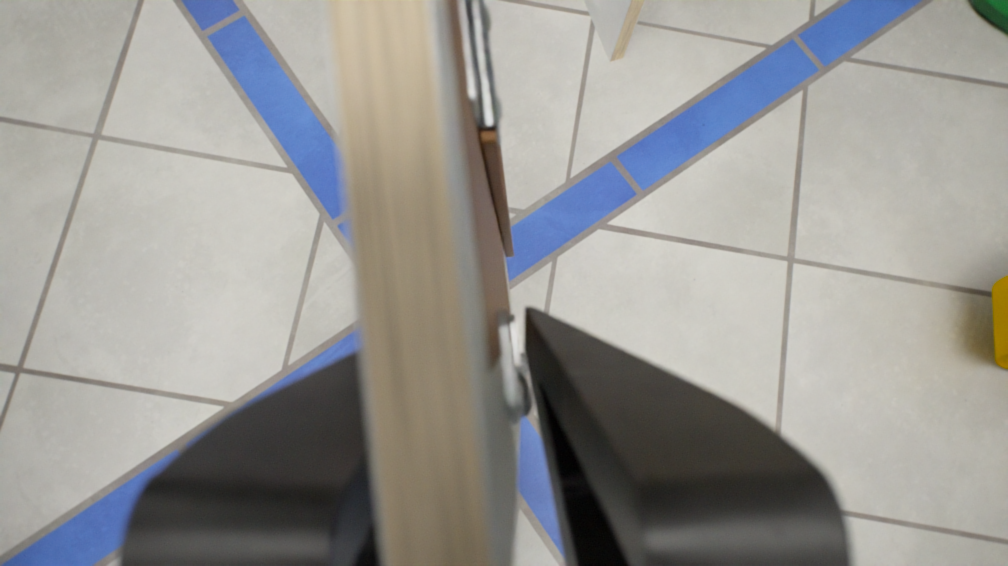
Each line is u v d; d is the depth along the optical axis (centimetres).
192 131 41.7
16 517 36.5
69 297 39.2
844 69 44.6
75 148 41.1
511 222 41.4
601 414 9.0
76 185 40.6
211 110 42.0
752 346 40.4
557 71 43.7
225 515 7.0
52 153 41.0
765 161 43.0
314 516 7.0
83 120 41.5
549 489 38.1
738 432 8.4
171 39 43.0
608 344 11.7
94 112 41.7
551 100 43.2
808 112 43.9
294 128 42.0
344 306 39.8
